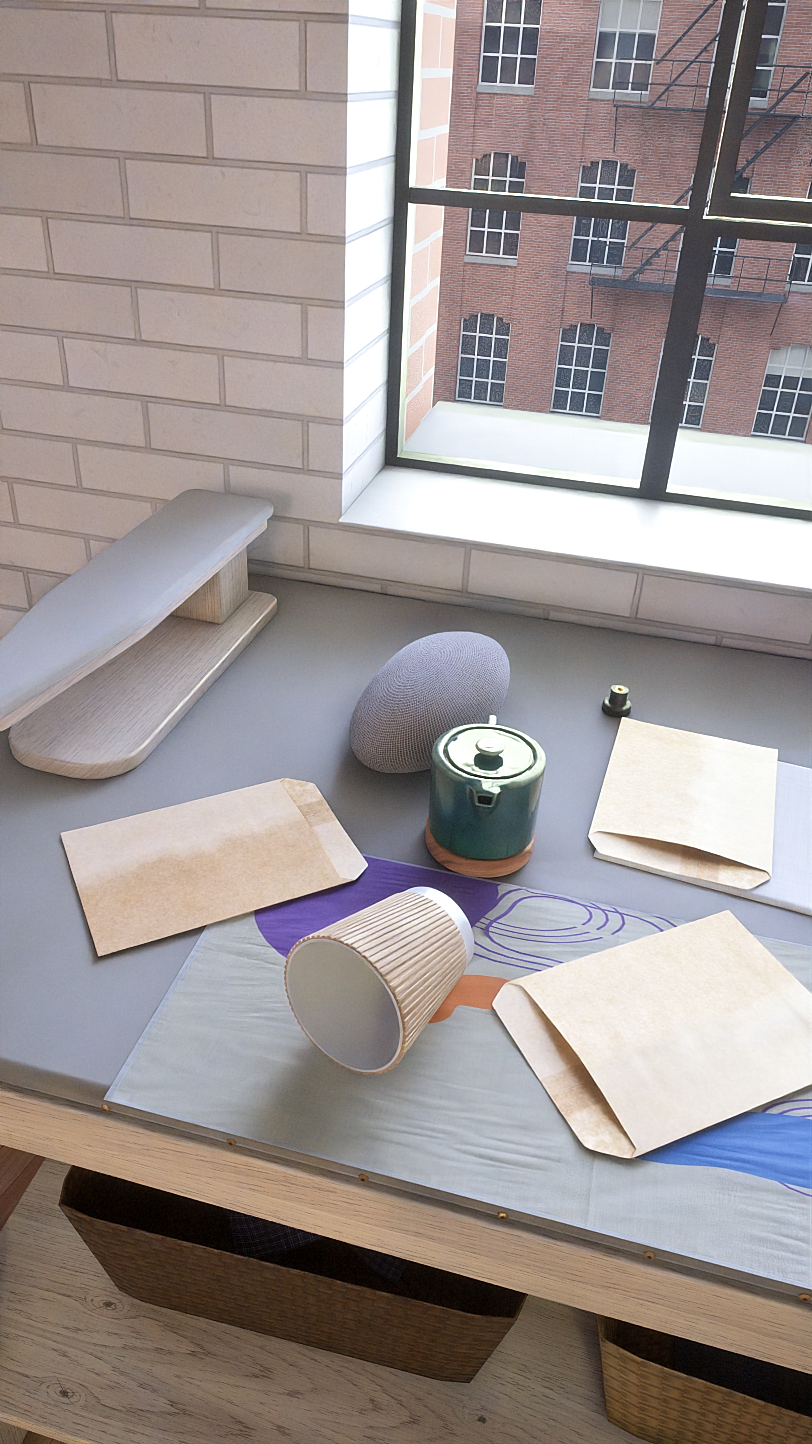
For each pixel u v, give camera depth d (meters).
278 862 0.867
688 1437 1.044
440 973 0.694
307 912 0.827
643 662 1.201
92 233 1.187
